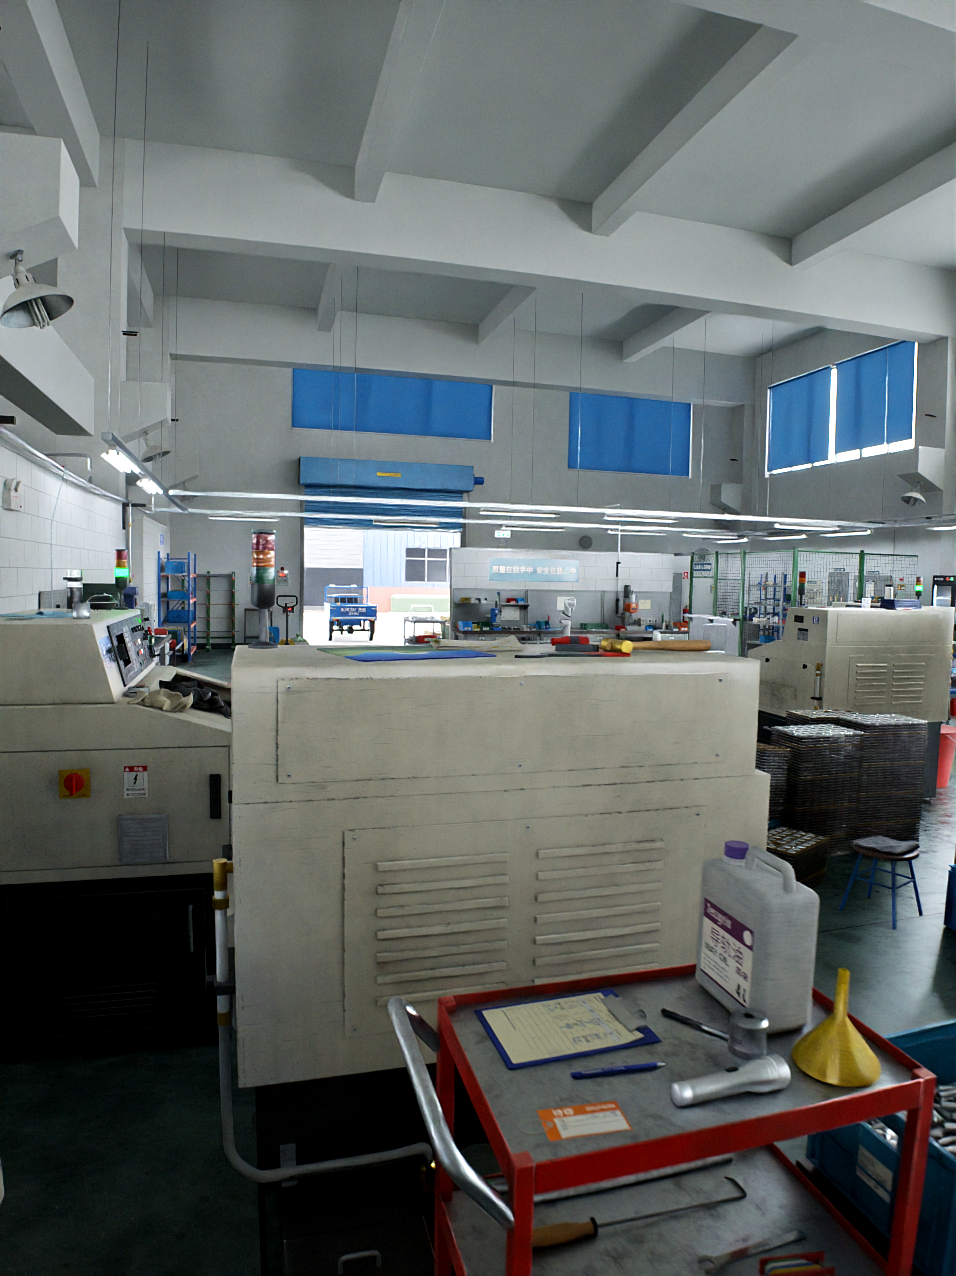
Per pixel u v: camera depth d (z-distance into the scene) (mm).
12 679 2385
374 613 18938
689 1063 1130
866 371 15445
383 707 1482
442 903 1536
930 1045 1430
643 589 13233
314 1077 1501
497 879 1560
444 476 17058
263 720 1427
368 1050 1526
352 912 1494
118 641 2737
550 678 1567
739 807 1712
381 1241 1446
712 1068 1118
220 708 2769
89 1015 2505
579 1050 1156
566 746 1587
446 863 1529
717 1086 1036
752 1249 1178
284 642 14223
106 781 2443
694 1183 1330
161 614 14665
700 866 1693
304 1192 1566
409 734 1499
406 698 1492
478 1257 1170
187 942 2574
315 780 1458
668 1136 949
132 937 2525
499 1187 1300
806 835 4224
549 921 1597
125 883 2508
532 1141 964
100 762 2434
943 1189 1099
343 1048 1512
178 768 2499
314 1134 1535
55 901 2454
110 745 2439
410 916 1526
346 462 16480
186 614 14899
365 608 18872
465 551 12366
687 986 1355
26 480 5742
